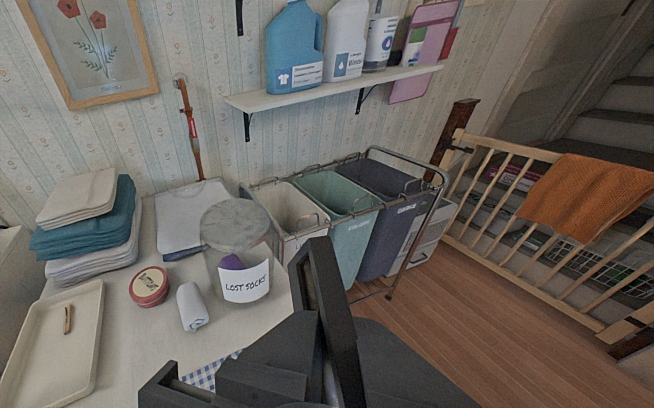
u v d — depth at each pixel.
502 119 1.400
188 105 0.777
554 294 1.166
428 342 1.090
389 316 1.209
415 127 1.236
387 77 0.739
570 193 0.938
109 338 0.481
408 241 1.193
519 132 1.601
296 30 0.636
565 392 0.892
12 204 0.823
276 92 0.728
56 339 0.493
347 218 0.779
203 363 0.418
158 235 0.665
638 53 1.473
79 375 0.428
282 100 0.672
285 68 0.686
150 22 0.678
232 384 0.085
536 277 1.212
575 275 1.071
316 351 0.116
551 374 0.940
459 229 1.495
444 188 0.860
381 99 1.074
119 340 0.475
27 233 0.777
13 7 0.582
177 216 0.739
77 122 0.753
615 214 0.850
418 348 1.076
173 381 0.102
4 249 0.667
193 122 0.786
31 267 0.751
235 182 1.067
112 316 0.522
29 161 0.770
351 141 1.151
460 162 1.502
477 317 1.148
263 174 1.092
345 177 1.039
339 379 0.108
